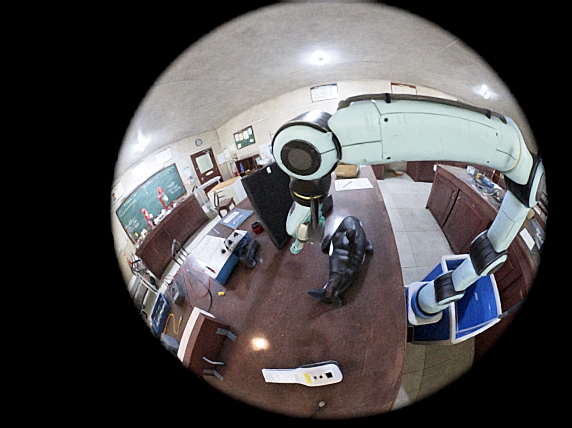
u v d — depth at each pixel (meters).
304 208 0.208
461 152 0.075
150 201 1.183
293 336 0.232
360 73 1.800
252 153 4.087
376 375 0.099
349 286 0.370
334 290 0.330
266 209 0.457
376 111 0.080
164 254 1.055
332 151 0.110
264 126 3.397
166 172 1.729
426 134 0.078
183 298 0.229
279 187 0.521
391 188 2.741
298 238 0.264
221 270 0.369
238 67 0.746
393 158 0.109
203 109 1.419
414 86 1.848
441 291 0.279
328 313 0.298
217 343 0.127
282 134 0.100
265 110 3.032
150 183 1.119
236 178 2.463
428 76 1.146
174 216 1.490
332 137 0.103
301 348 0.199
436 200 1.587
